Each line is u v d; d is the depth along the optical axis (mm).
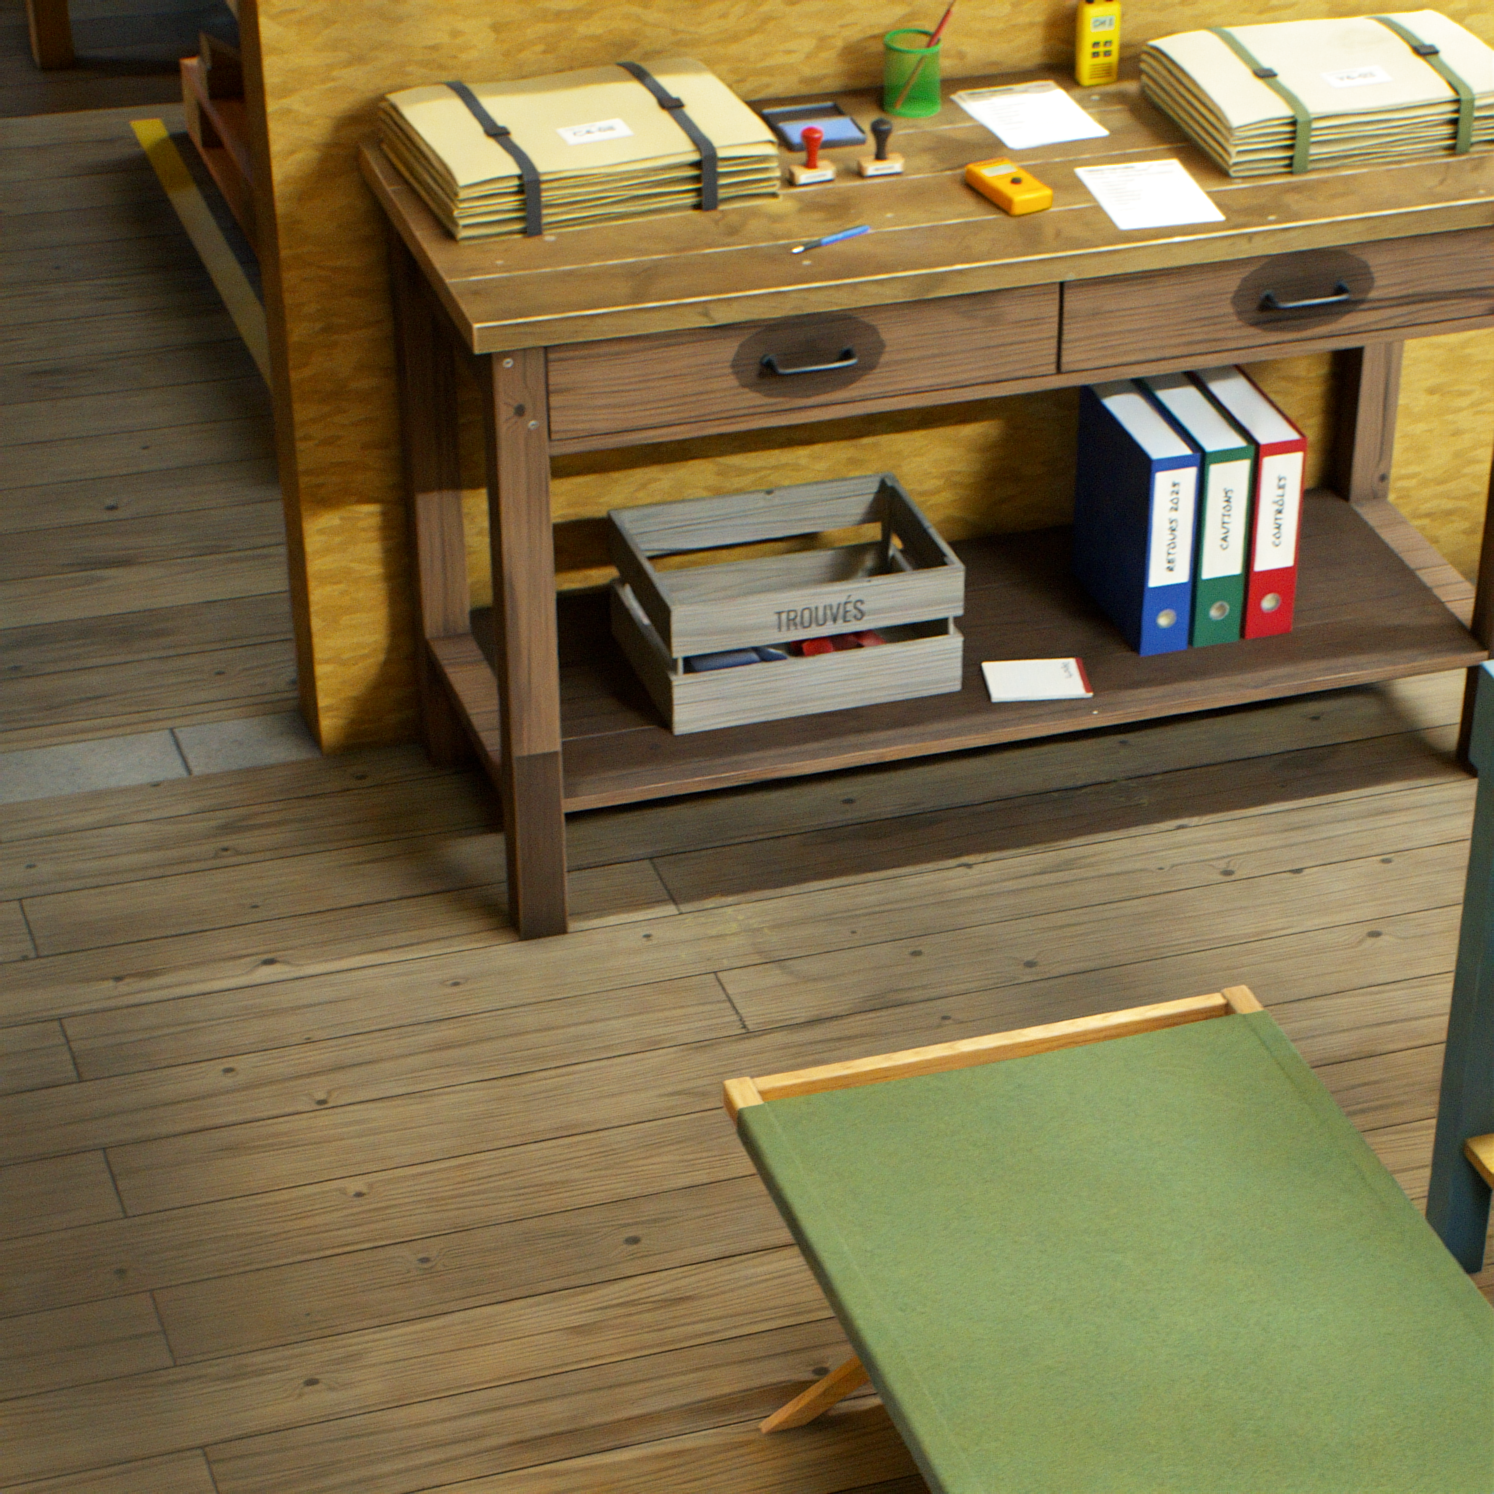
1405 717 6274
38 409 6989
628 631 5868
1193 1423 4222
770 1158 4570
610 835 5924
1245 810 6034
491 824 5938
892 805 6016
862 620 5730
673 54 5636
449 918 5729
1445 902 5841
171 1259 5072
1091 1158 4600
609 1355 4942
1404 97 5566
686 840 5919
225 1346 4935
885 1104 4672
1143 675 5911
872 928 5741
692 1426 4837
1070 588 6122
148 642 6345
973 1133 4632
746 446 6030
